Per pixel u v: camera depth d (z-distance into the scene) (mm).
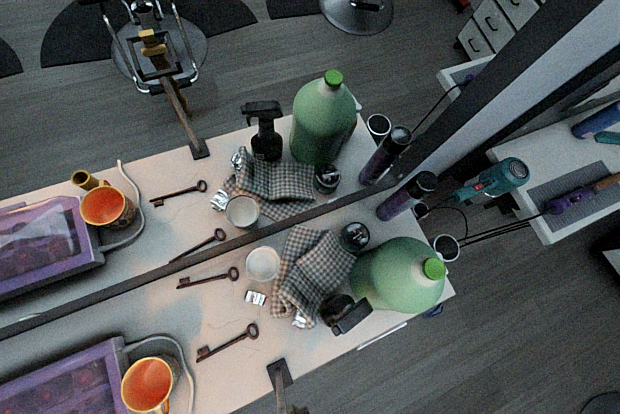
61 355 641
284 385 670
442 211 1819
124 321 676
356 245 741
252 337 690
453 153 942
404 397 1468
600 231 1915
